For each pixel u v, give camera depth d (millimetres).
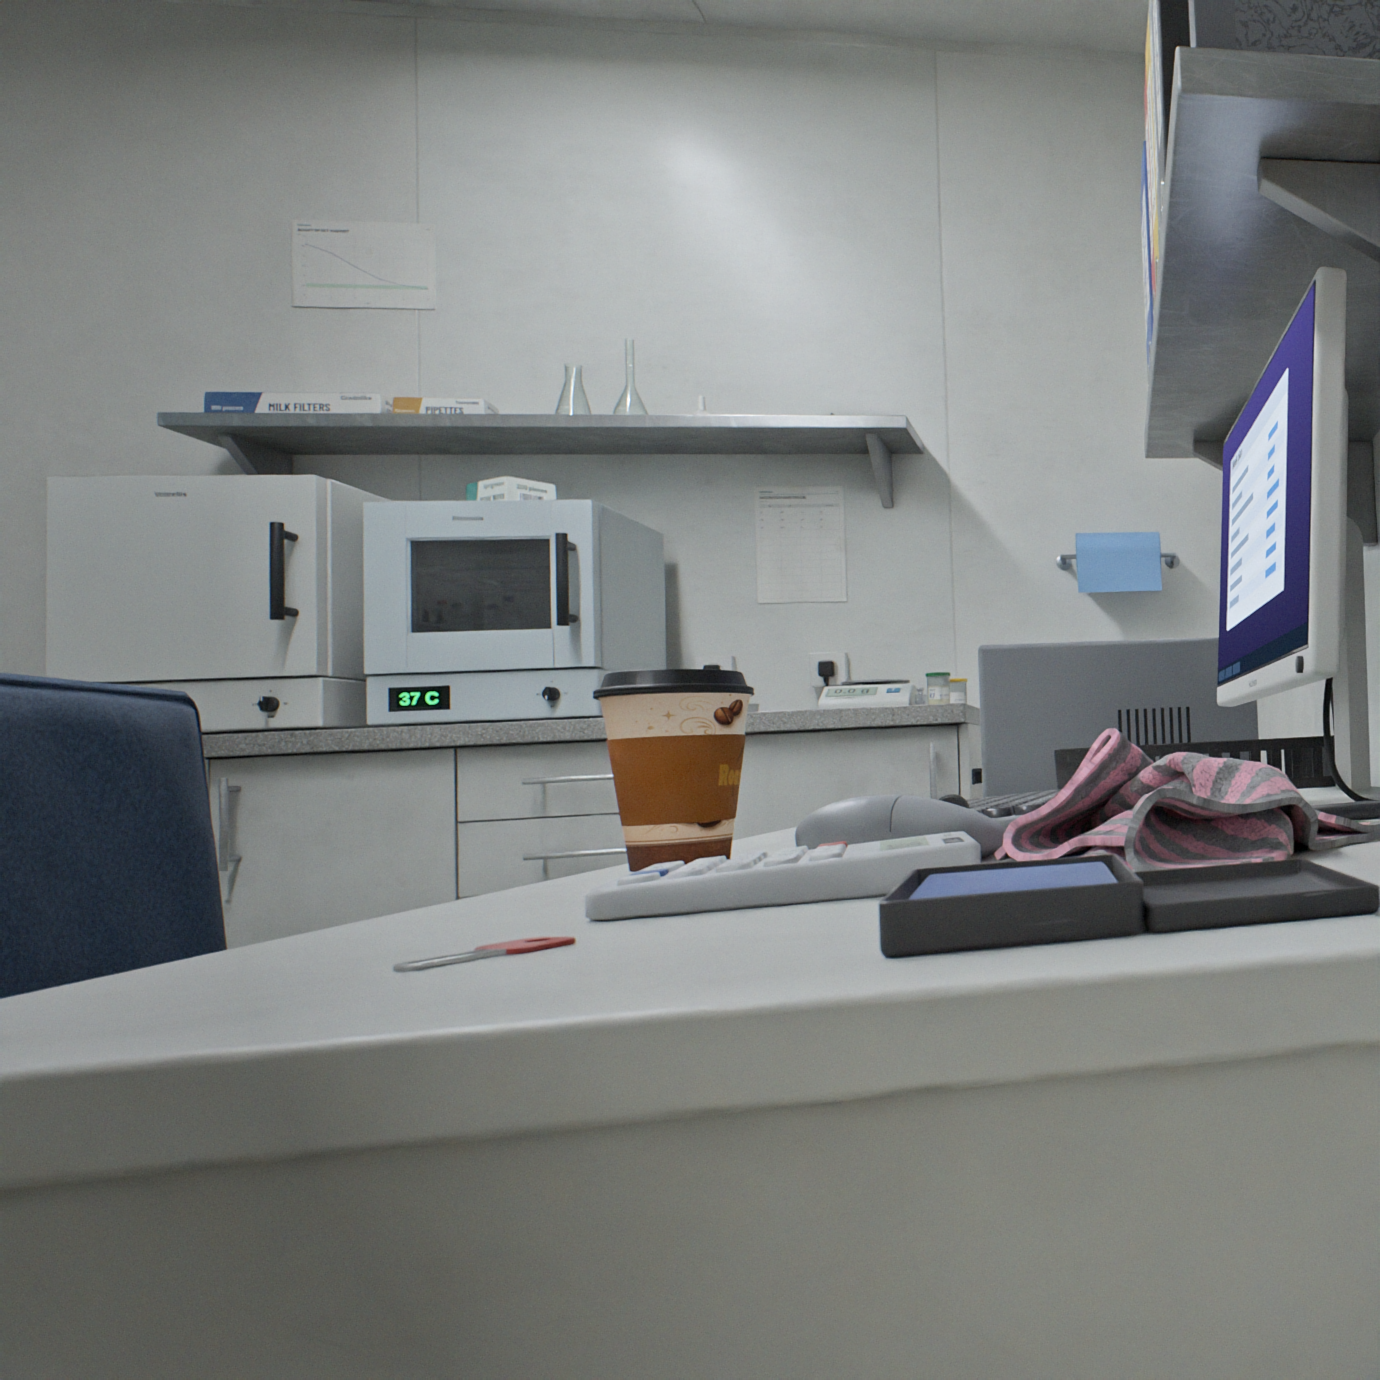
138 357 2807
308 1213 270
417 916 523
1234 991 305
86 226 2803
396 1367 272
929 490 3148
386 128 2944
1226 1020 304
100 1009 322
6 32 2795
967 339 3193
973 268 3208
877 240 3162
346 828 2287
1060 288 3251
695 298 3062
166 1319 263
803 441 2970
